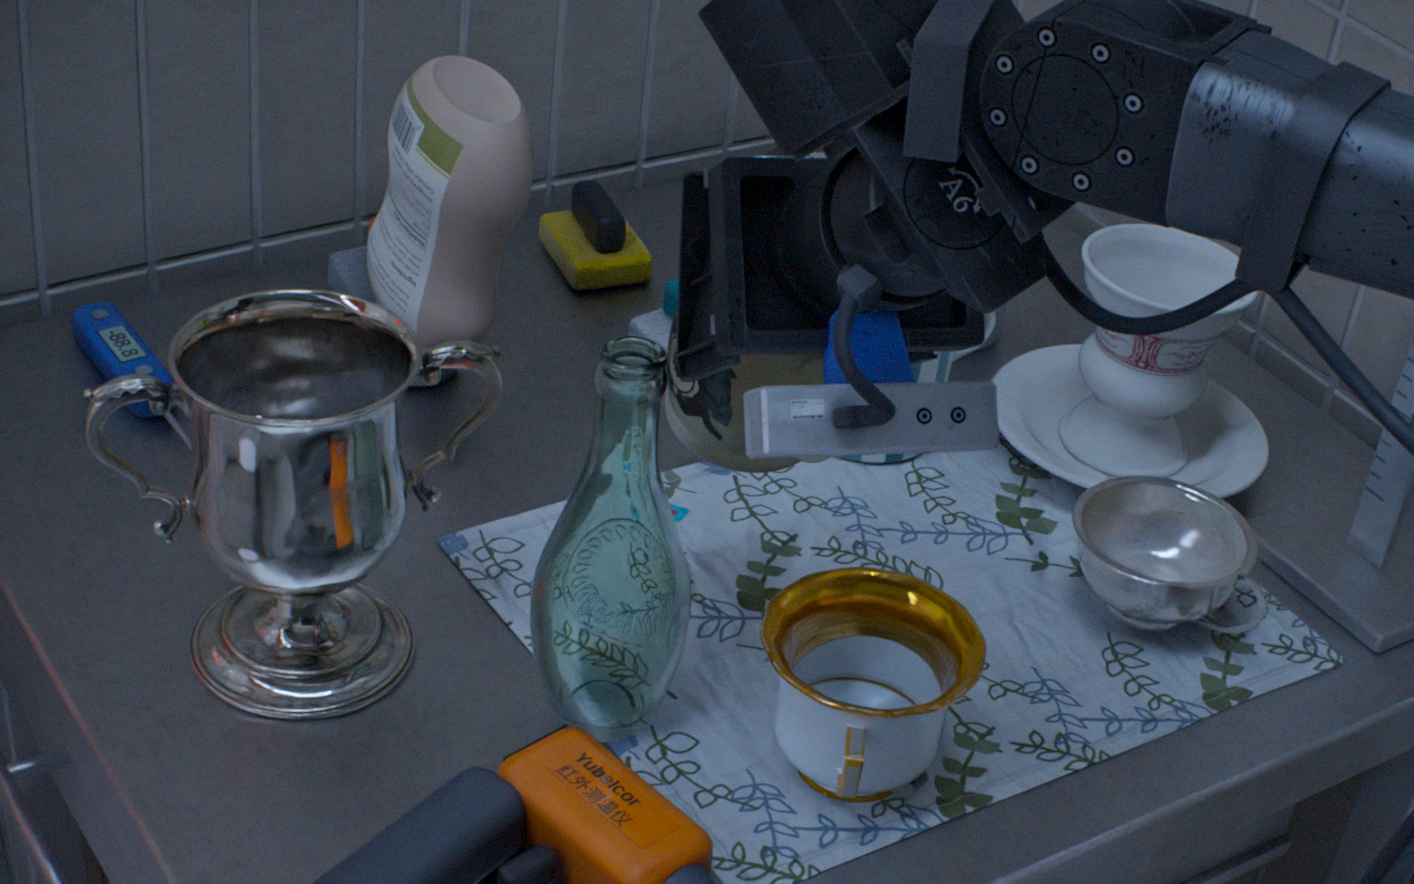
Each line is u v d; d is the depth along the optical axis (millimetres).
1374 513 1113
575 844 864
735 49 712
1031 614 1073
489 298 1116
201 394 912
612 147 1375
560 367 1200
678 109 1388
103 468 1077
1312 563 1118
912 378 797
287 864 880
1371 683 1064
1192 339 1110
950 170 711
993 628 1060
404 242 1101
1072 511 1062
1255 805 1019
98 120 1154
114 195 1187
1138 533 1103
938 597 953
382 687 966
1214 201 647
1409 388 1069
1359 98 630
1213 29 675
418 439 1129
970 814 955
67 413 1110
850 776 893
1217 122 633
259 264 1274
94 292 1216
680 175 1421
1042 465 1133
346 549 905
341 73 1228
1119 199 673
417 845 850
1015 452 1186
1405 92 1172
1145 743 1007
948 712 1006
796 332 803
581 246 1269
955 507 1137
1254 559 1050
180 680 960
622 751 958
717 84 1394
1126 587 1037
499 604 1028
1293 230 637
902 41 677
